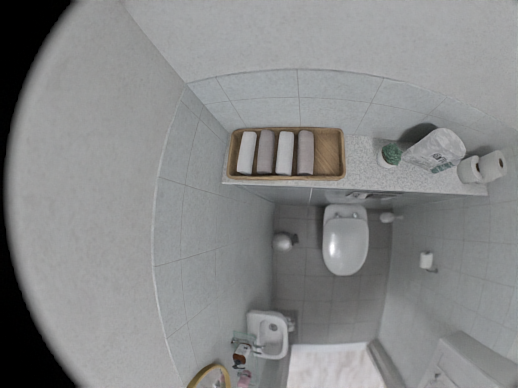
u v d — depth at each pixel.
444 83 0.279
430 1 0.109
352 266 1.234
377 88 0.356
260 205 1.198
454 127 0.432
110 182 0.179
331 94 0.404
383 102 0.405
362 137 0.623
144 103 0.229
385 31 0.202
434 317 0.778
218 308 0.533
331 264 1.244
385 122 0.503
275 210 1.781
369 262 1.661
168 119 0.313
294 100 0.440
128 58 0.150
